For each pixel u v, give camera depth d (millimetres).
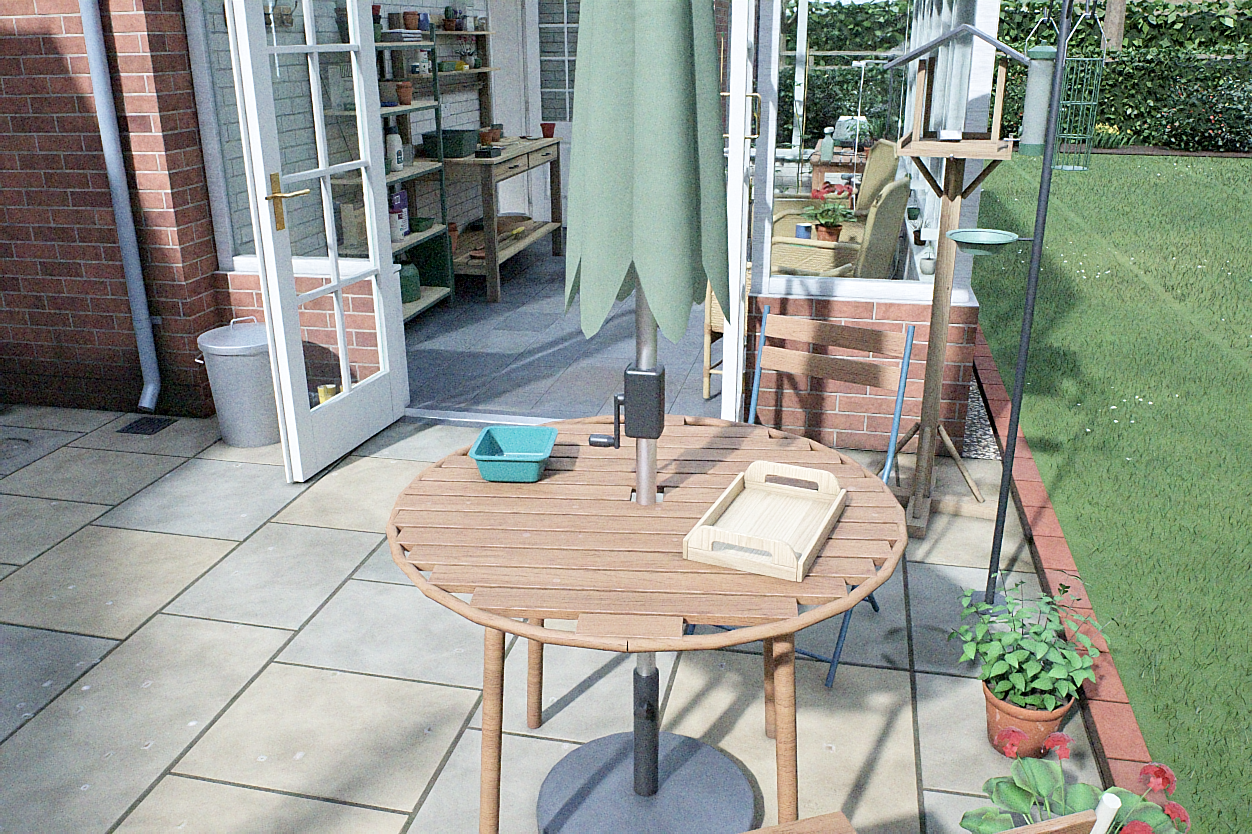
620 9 1495
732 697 2511
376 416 4152
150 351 4248
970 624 2810
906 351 2574
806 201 6111
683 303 1612
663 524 1782
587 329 1647
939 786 2201
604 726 2408
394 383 4258
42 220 4216
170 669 2631
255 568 3138
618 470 2006
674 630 1463
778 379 3979
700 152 1592
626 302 6242
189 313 4218
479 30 7117
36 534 3358
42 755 2307
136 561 3181
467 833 2083
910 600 2934
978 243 2498
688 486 1934
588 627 1473
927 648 2703
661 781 2125
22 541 3311
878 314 3807
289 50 3384
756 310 3902
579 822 2035
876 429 3964
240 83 3227
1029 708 2241
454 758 2303
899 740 2349
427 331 5662
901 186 4167
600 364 5068
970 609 2251
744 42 2867
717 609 1516
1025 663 2208
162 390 4383
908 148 2980
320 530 3379
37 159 4120
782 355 2750
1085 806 1762
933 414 3375
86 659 2673
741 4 2833
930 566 3121
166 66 3954
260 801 2171
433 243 6118
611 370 4976
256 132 3278
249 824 2106
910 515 3352
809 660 2662
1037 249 2535
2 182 4194
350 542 3298
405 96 5414
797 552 1667
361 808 2151
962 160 3079
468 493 1908
